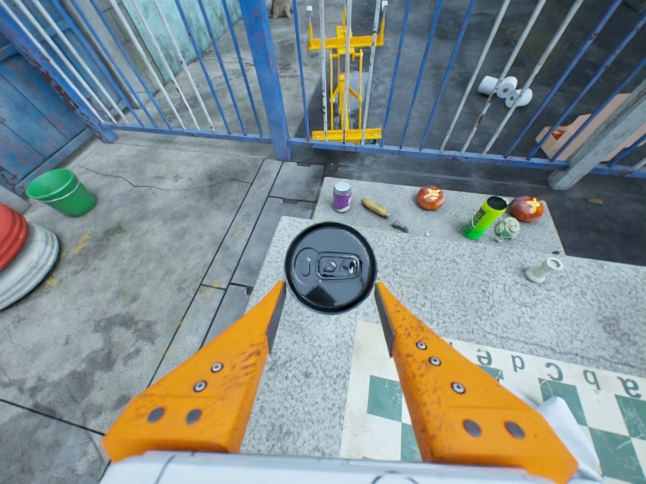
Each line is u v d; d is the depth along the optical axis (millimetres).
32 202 1653
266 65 1231
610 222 1318
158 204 1578
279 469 56
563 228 1313
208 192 1614
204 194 1605
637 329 376
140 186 1689
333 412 340
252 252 1337
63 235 1477
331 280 140
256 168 1720
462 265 451
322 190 975
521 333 382
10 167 1550
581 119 1342
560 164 1357
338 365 371
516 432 67
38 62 1499
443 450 65
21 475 872
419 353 95
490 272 440
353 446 318
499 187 1499
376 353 377
